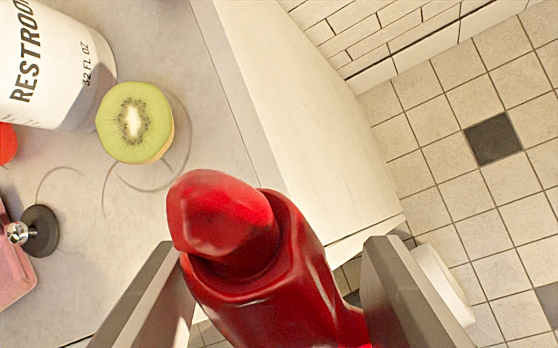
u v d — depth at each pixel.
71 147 0.349
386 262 0.091
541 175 0.935
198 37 0.299
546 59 0.924
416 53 0.945
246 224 0.082
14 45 0.247
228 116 0.292
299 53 0.528
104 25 0.331
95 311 0.345
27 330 0.378
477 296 0.994
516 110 0.950
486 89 0.972
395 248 0.098
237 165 0.290
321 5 0.617
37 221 0.356
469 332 1.003
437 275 0.846
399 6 0.711
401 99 1.045
